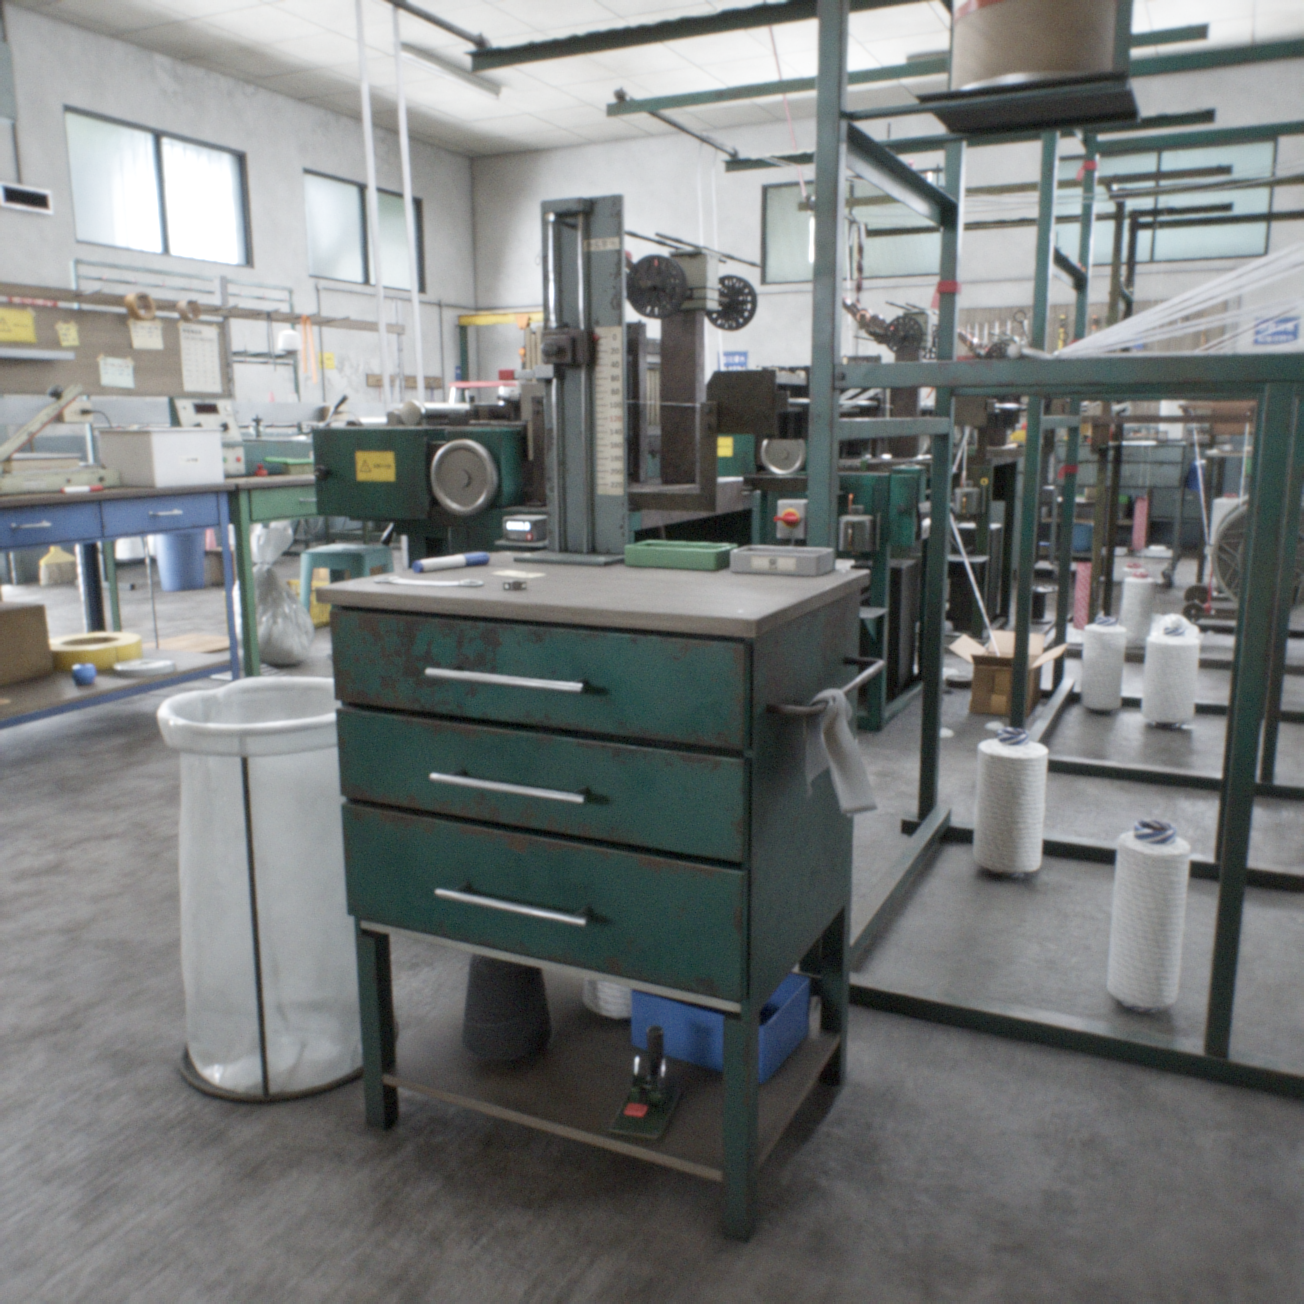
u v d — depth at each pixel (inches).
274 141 362.41
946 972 87.08
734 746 53.21
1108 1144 66.44
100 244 311.48
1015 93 69.27
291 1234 59.51
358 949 66.50
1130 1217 60.39
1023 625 134.35
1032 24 68.28
